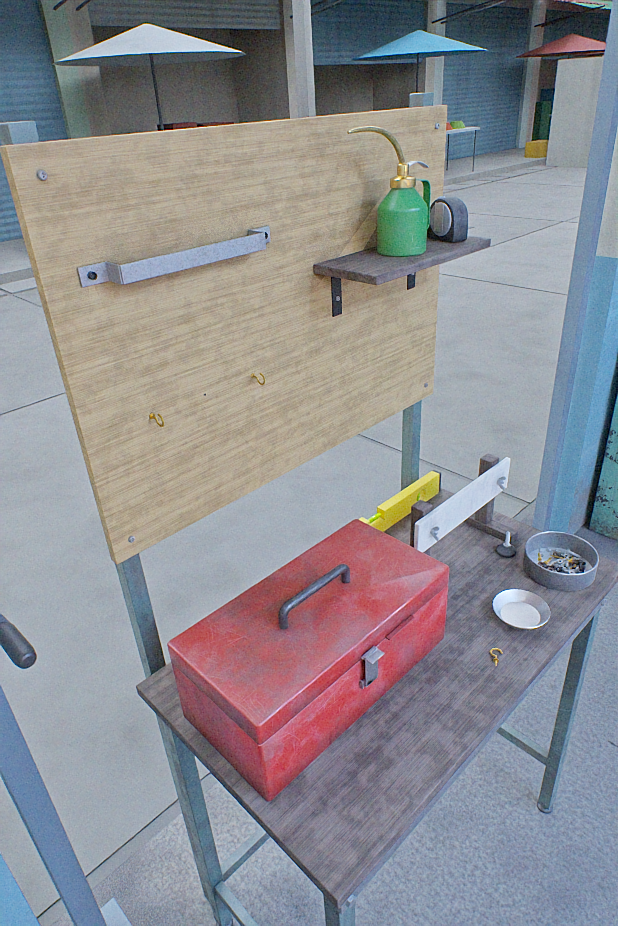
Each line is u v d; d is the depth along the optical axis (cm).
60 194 68.1
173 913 142.4
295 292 97.0
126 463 85.5
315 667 82.7
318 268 97.0
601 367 213.7
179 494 93.9
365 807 82.0
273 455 105.6
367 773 86.1
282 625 88.6
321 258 98.5
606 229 192.7
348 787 84.5
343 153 94.5
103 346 77.5
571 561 120.1
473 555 124.7
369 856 76.8
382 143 99.6
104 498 84.9
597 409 224.6
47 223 68.2
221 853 153.2
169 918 141.6
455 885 144.3
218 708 82.5
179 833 158.0
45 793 108.1
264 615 91.5
